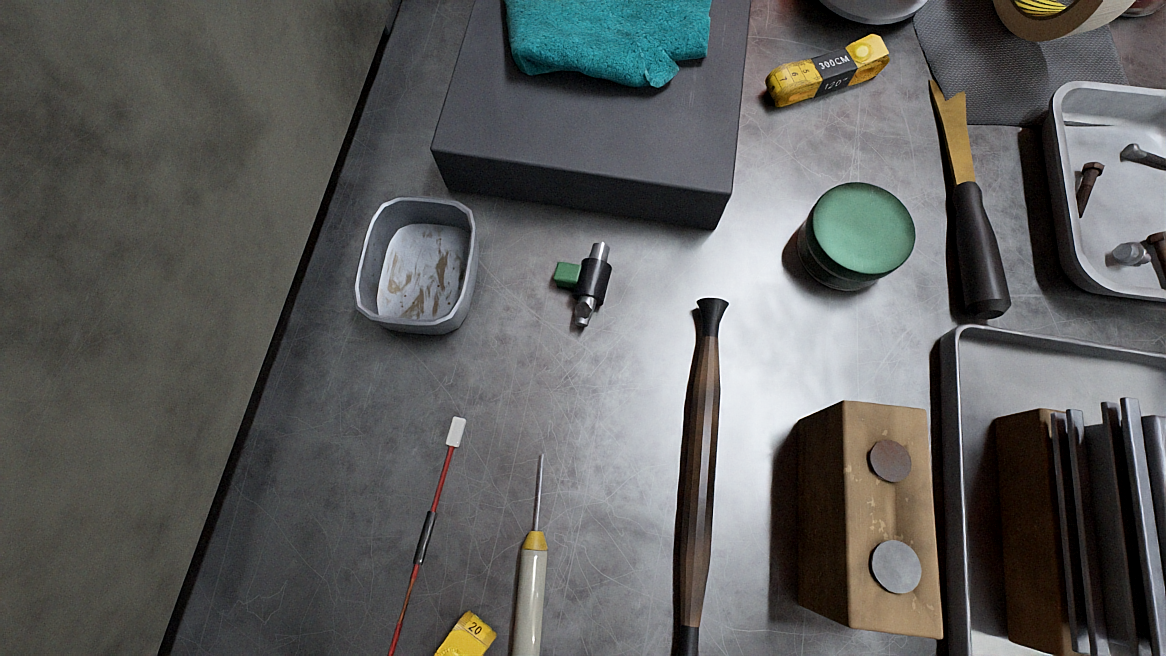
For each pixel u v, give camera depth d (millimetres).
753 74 460
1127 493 273
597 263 381
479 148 376
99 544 250
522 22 382
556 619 332
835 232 374
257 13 294
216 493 352
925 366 384
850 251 370
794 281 402
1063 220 402
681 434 367
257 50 299
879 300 398
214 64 271
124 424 253
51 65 198
